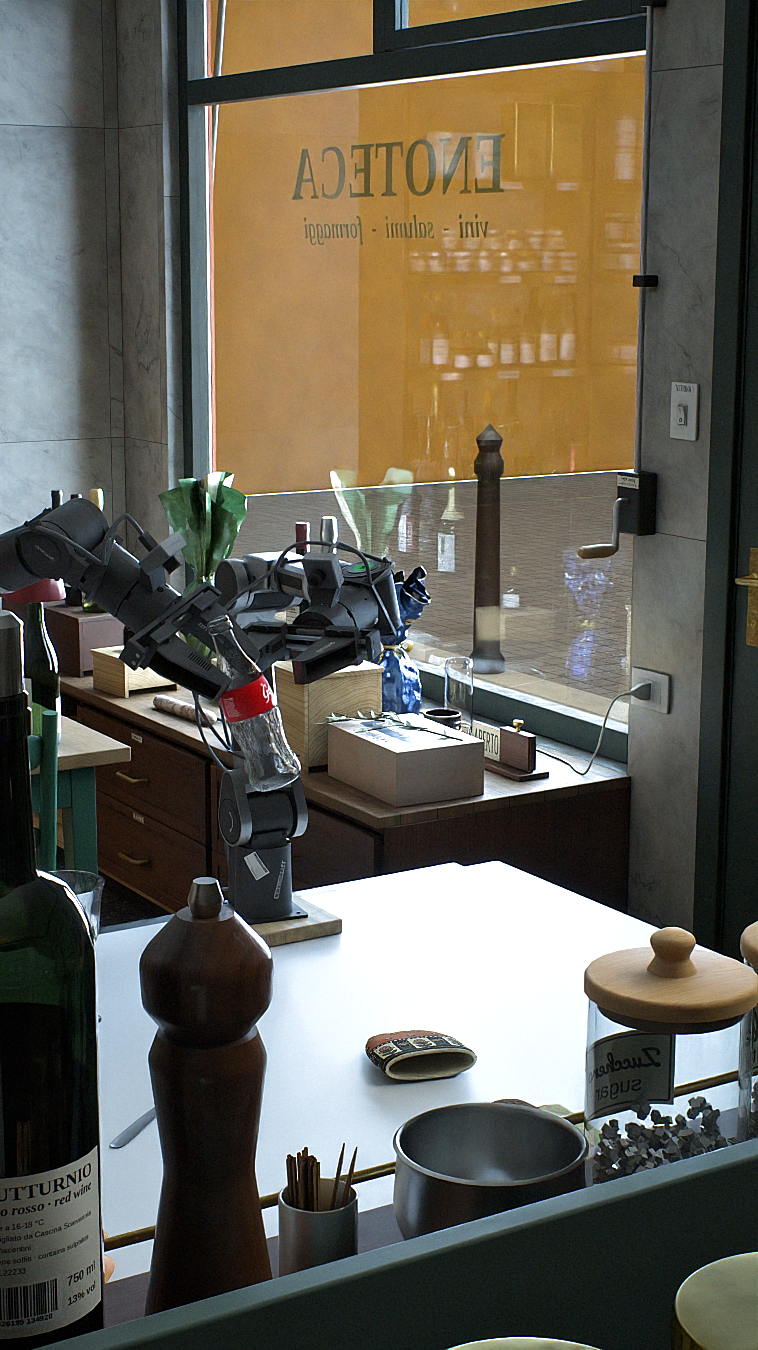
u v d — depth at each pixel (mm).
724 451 4114
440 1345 846
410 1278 831
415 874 2777
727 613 4161
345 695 4503
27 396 6290
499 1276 856
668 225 4211
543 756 4664
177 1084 846
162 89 6030
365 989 2337
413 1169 931
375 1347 828
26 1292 798
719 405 4113
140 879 5178
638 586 4412
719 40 4029
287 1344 804
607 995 975
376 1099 2035
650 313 4287
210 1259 860
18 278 6211
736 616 4158
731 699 4198
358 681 4514
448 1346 848
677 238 4192
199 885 847
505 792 4354
